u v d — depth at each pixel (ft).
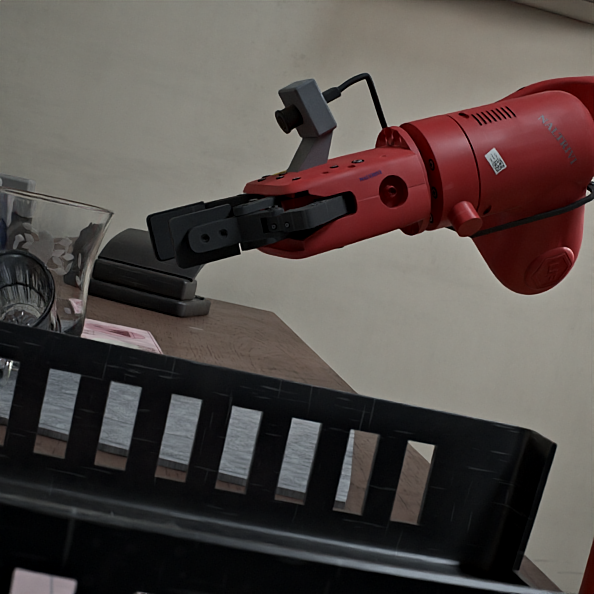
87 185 5.386
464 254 5.608
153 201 5.426
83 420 1.615
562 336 5.699
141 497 1.633
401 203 2.701
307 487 1.669
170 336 3.700
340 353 5.586
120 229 5.421
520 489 1.684
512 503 1.698
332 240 2.639
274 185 2.666
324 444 1.668
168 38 5.364
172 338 3.663
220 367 1.642
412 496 2.182
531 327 5.678
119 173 5.397
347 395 1.669
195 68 5.391
